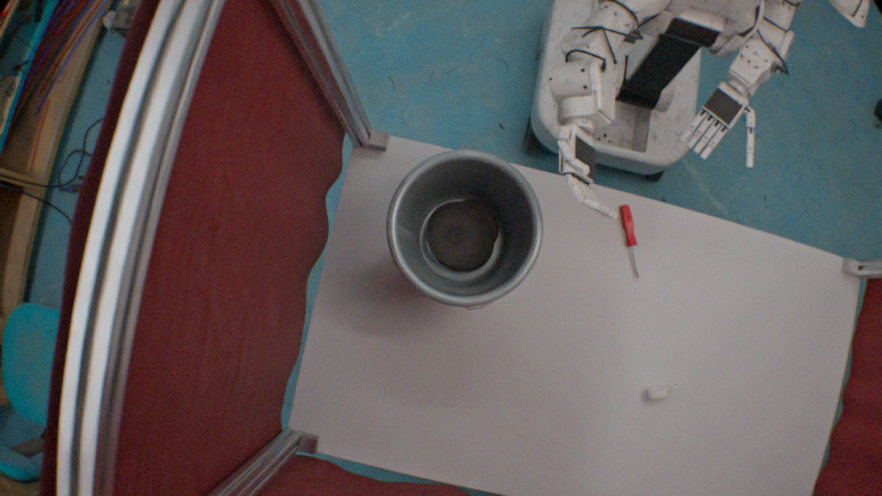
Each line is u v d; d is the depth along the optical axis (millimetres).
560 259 1419
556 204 1426
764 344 1412
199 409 833
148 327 607
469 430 1398
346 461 2176
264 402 1224
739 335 1412
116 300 431
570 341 1410
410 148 1430
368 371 1404
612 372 1407
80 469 425
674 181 2235
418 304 1412
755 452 1397
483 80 2250
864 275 1359
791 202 2235
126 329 456
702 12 1176
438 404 1401
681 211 1427
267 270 1048
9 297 2067
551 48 1873
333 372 1403
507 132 2240
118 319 438
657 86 1574
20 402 1664
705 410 1403
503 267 1330
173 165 588
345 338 1407
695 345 1411
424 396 1401
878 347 1276
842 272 1422
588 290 1416
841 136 2253
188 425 804
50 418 431
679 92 1868
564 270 1418
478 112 2243
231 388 961
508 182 1194
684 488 1393
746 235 1425
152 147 437
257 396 1158
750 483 1393
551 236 1422
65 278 433
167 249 630
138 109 440
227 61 653
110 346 431
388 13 2262
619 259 1420
